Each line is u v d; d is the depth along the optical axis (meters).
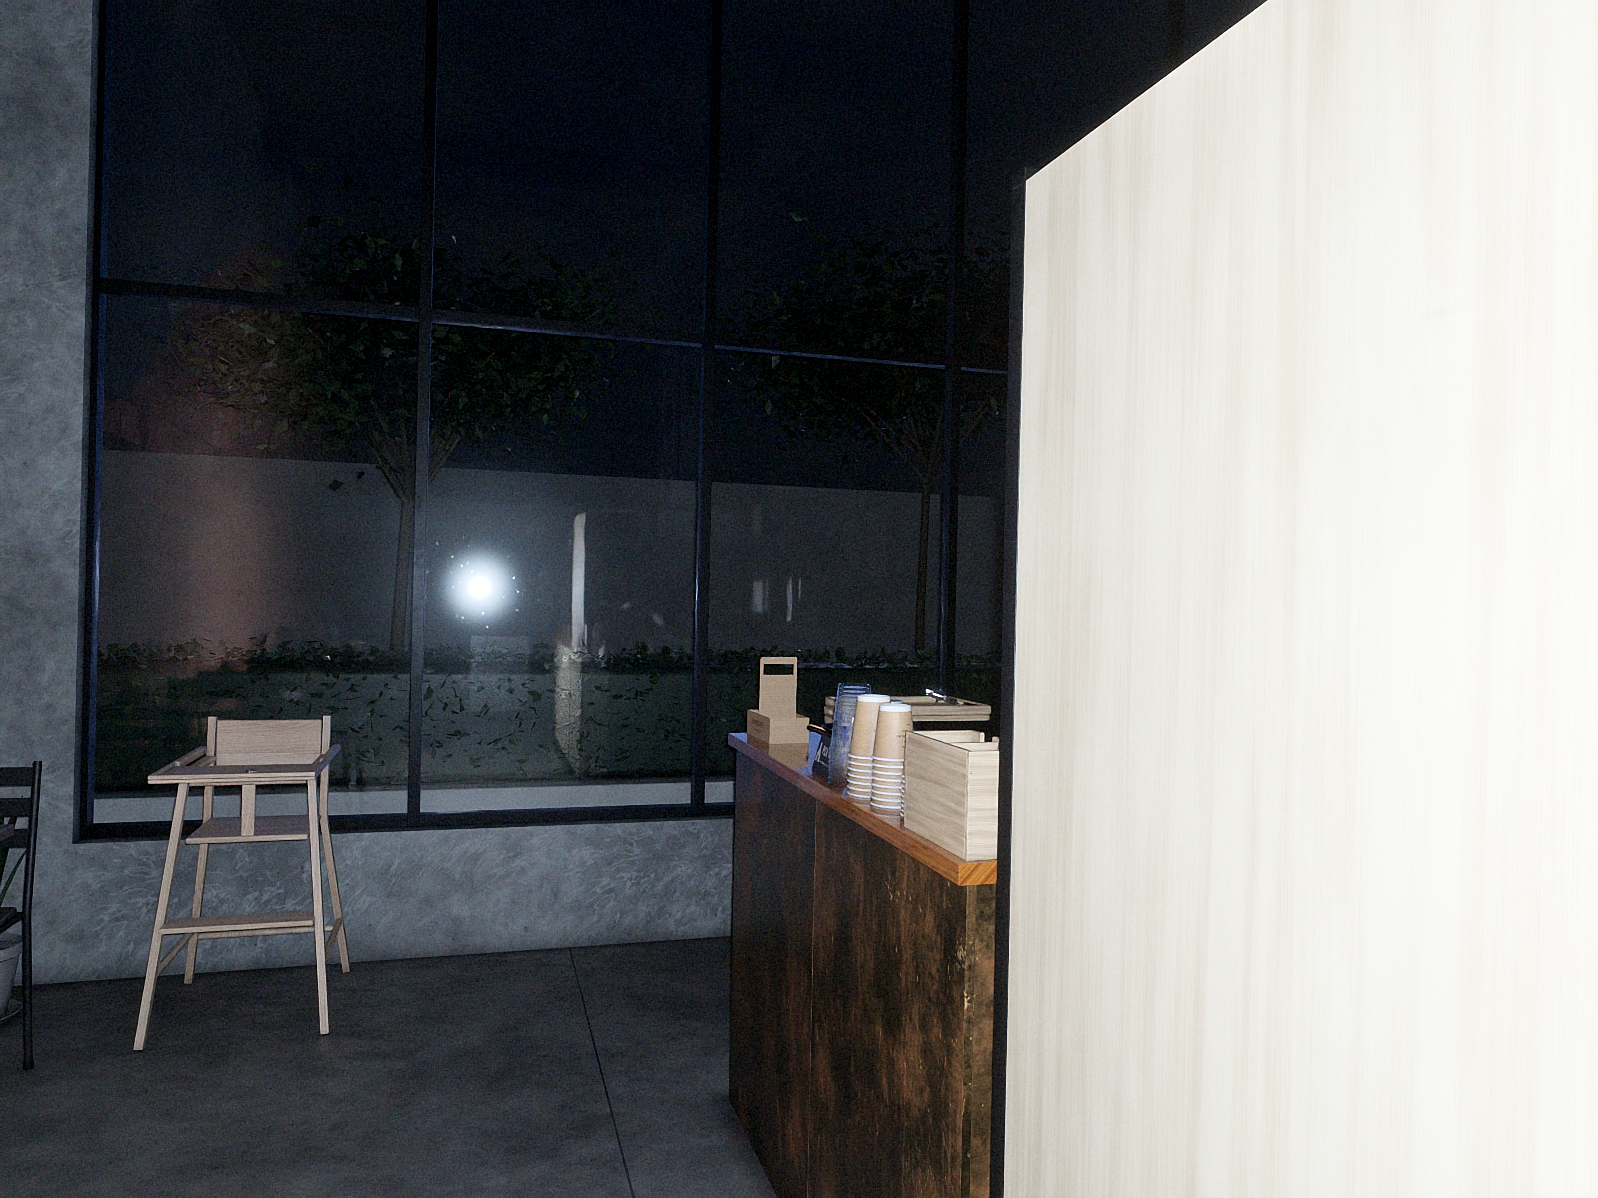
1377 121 0.826
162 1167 2.405
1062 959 1.238
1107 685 1.162
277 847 3.681
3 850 3.258
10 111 3.450
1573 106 0.677
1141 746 1.101
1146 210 1.113
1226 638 0.980
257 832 3.240
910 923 1.662
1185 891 1.028
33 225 3.469
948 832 1.533
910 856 1.668
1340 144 0.862
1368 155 0.834
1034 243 1.339
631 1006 3.404
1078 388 1.232
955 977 1.505
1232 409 0.979
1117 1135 1.126
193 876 3.608
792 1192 2.228
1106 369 1.178
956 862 1.466
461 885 3.853
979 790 1.479
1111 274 1.173
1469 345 0.745
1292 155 0.913
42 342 3.477
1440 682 0.761
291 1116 2.649
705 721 4.170
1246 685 0.953
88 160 3.512
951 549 4.463
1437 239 0.772
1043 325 1.313
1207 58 1.024
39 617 3.478
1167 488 1.069
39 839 3.480
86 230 3.511
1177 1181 1.030
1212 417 1.005
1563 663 0.676
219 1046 3.041
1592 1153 0.651
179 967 3.597
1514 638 0.708
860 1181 1.847
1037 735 1.304
